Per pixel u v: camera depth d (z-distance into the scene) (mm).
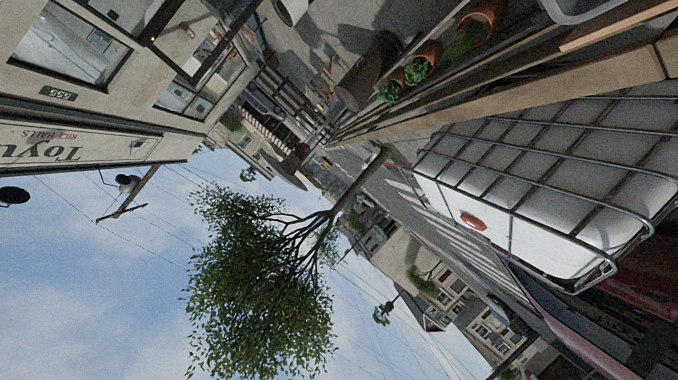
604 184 819
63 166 2956
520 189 1011
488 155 1217
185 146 5511
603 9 386
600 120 927
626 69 454
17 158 2332
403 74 1514
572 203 854
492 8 784
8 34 1690
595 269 1079
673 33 380
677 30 377
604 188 813
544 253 1092
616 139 866
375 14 1916
